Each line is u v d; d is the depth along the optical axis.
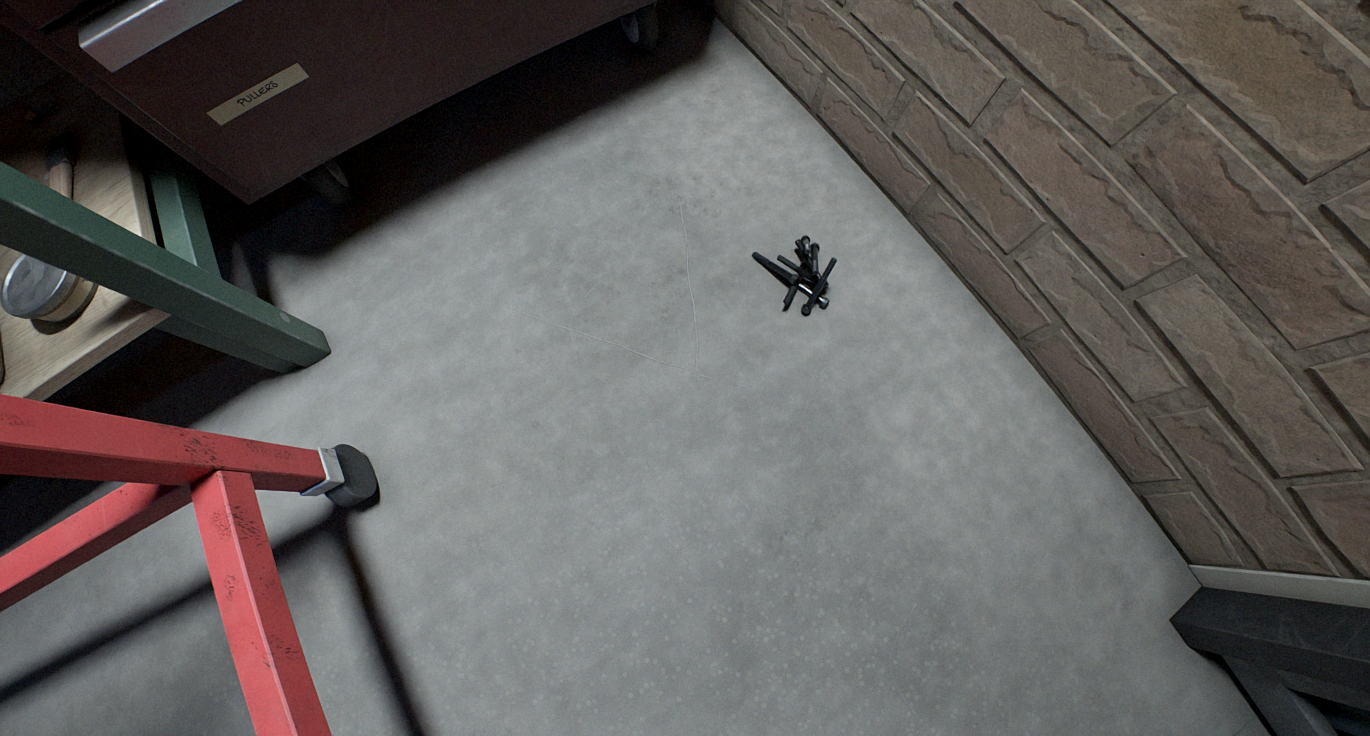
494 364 0.550
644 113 0.651
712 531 0.498
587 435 0.527
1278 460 0.349
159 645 0.463
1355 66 0.214
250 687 0.275
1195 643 0.447
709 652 0.466
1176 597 0.473
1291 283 0.289
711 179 0.619
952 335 0.557
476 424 0.531
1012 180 0.444
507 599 0.480
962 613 0.474
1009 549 0.490
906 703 0.451
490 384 0.544
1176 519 0.467
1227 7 0.246
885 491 0.508
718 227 0.599
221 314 0.414
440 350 0.555
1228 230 0.308
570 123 0.647
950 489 0.508
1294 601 0.382
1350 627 0.328
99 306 0.370
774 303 0.569
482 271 0.584
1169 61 0.287
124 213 0.397
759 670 0.461
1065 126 0.373
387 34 0.407
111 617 0.470
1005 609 0.474
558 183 0.619
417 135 0.645
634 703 0.454
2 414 0.194
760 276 0.579
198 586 0.481
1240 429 0.368
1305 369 0.305
